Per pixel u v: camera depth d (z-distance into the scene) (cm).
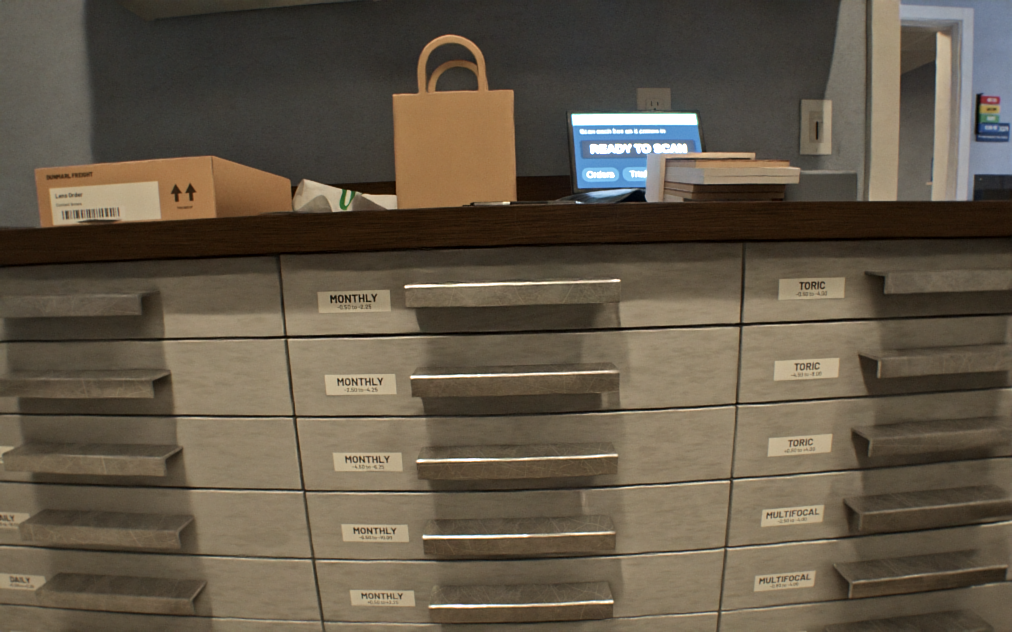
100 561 46.0
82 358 43.1
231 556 46.0
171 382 43.3
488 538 42.0
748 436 43.9
